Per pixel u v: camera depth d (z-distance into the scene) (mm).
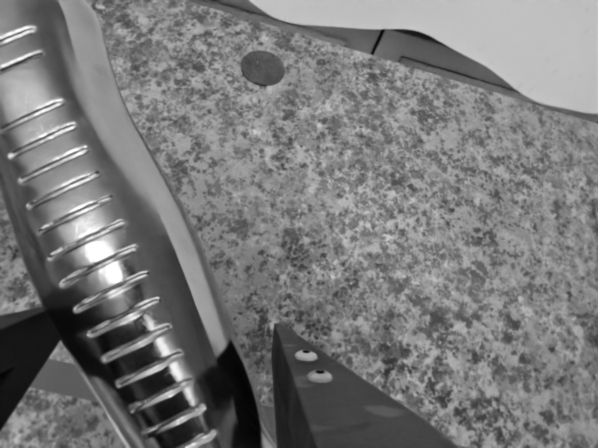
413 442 67
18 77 103
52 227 101
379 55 674
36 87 103
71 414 242
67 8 108
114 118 110
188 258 107
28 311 112
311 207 319
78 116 104
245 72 355
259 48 367
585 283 338
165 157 313
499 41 387
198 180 311
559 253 344
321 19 384
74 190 101
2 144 103
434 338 298
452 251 327
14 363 105
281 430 100
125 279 100
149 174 109
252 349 274
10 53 103
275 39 374
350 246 313
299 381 86
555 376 304
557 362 308
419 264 317
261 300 286
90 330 100
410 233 326
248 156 326
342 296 298
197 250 112
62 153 102
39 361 115
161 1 367
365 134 353
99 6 353
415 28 408
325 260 305
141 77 335
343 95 364
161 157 312
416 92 380
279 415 104
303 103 353
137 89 330
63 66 105
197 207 303
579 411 297
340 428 70
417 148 357
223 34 366
